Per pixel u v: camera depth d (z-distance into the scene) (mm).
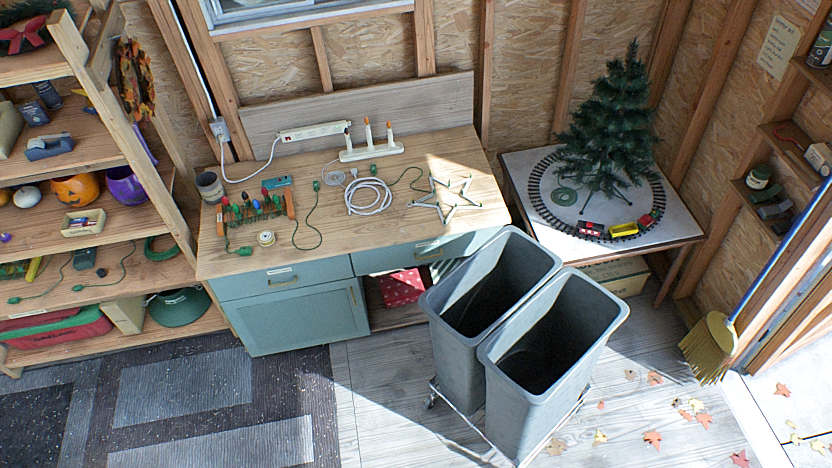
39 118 2065
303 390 2710
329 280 2383
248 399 2701
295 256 2234
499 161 2773
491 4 2252
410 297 2825
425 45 2342
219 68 2247
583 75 2719
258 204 2309
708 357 2642
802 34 1852
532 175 2674
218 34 2127
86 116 2102
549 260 2072
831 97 1626
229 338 2929
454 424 2560
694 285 2781
